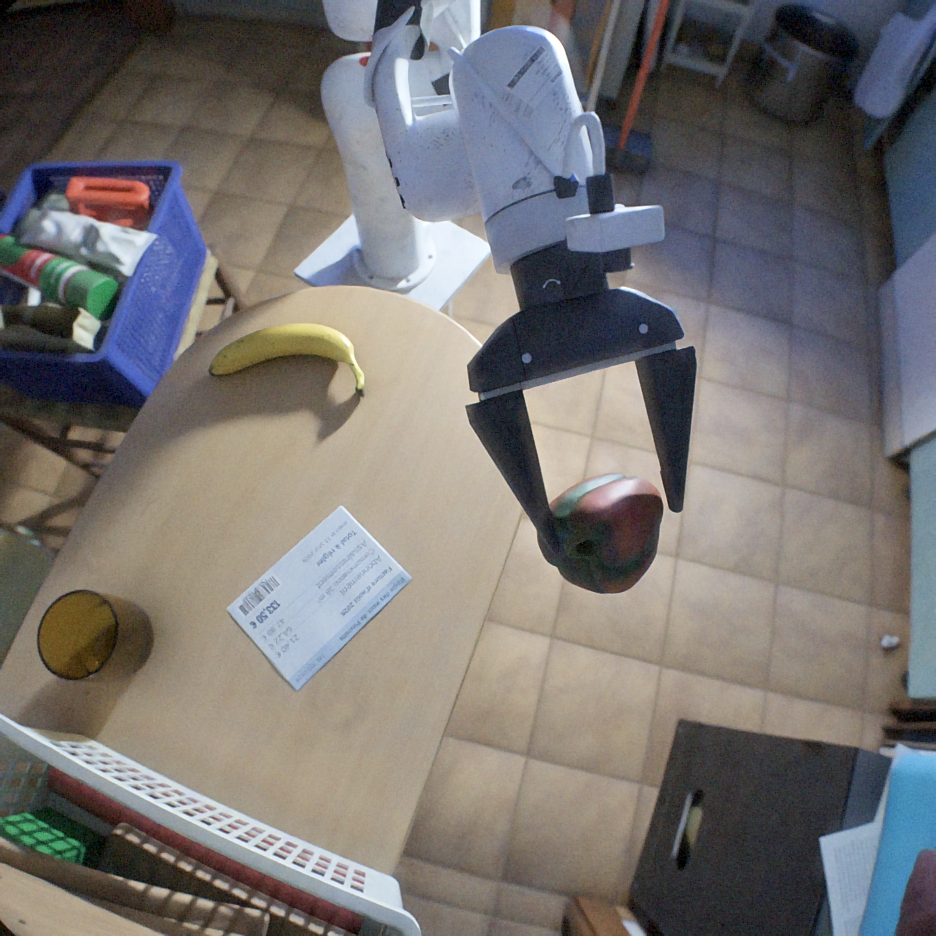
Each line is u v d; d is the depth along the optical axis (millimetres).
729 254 1708
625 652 1288
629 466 1447
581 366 355
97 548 554
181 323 991
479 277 1627
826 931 571
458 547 574
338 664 530
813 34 1874
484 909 1093
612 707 1246
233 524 571
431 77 562
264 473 591
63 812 465
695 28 1976
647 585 1344
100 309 787
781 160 1878
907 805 576
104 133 1785
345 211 1690
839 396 1554
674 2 1969
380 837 481
